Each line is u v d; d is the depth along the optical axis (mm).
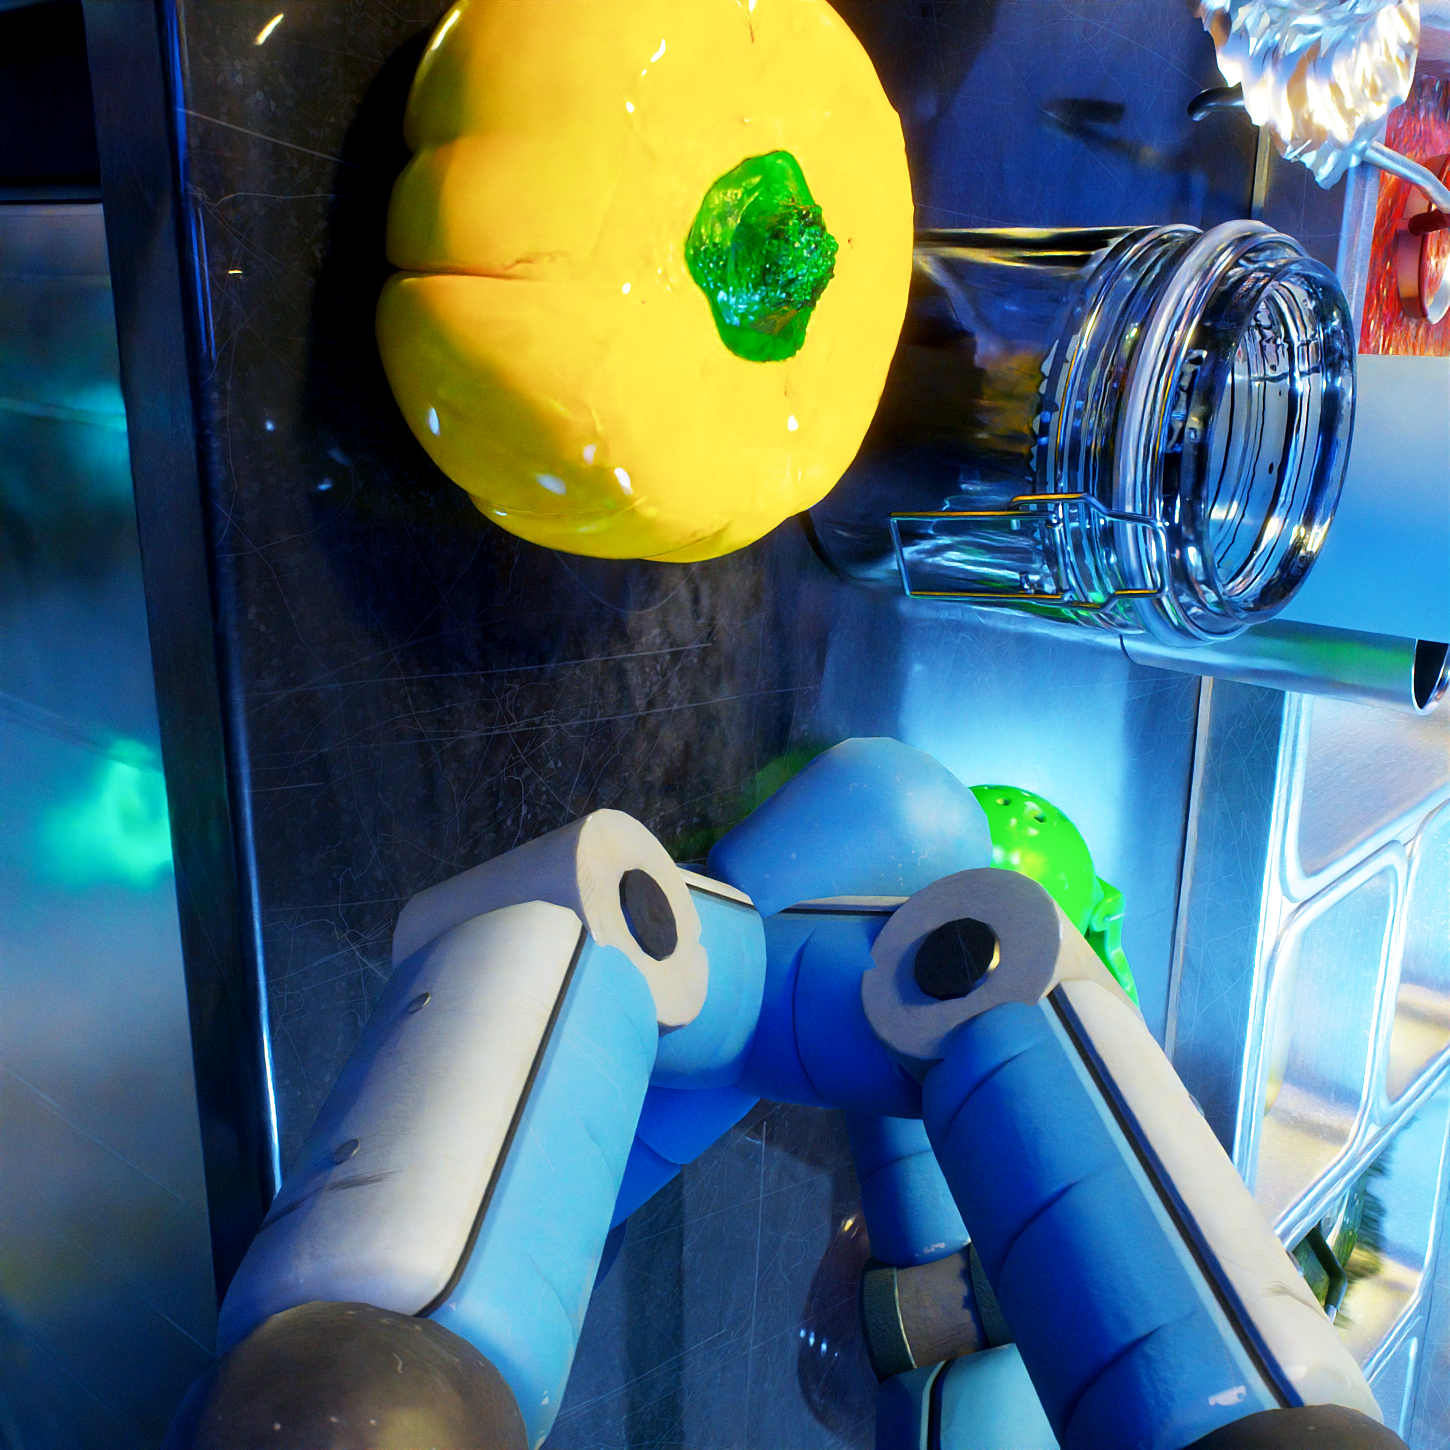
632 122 270
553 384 274
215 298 284
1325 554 447
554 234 273
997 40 447
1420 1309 992
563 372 273
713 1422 479
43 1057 473
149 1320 463
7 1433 566
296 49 287
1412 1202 973
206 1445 92
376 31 298
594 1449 437
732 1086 166
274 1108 330
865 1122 204
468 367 277
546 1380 104
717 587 403
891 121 318
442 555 334
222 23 275
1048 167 480
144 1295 461
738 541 315
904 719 481
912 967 148
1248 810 644
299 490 305
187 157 276
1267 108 413
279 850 318
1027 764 545
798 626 432
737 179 288
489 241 274
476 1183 106
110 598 386
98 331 362
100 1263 478
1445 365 442
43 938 455
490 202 274
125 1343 478
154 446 300
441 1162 107
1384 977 786
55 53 404
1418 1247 978
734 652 414
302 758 318
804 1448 523
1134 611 367
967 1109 135
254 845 314
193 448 291
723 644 410
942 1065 140
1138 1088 129
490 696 352
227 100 279
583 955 130
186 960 336
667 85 273
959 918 149
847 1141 505
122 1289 471
